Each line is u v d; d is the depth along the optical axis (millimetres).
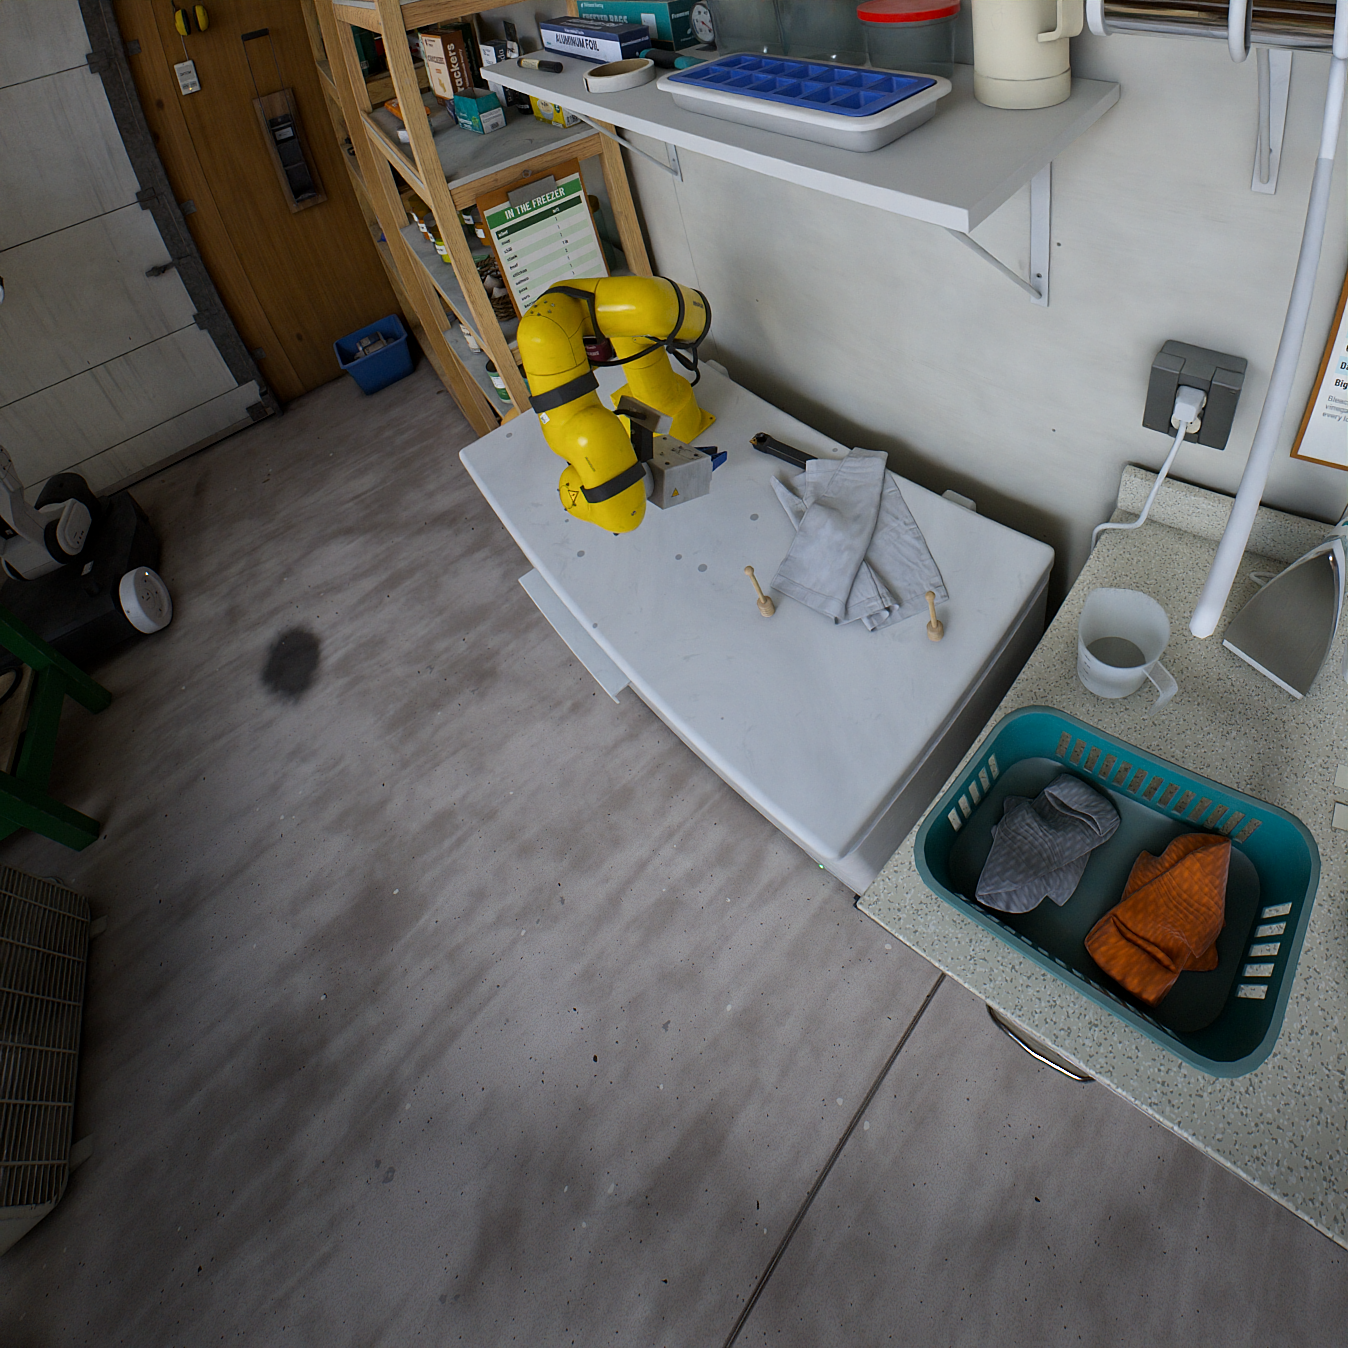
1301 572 445
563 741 956
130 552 943
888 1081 423
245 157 1761
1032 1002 246
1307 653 443
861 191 462
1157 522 738
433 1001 428
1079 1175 303
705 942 607
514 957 522
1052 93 583
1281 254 590
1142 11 313
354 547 1339
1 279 761
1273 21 276
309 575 1199
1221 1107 164
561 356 645
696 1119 359
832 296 1030
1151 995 234
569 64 893
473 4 984
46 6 1085
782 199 1026
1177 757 437
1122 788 404
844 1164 324
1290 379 214
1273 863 299
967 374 903
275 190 1870
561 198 1161
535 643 1191
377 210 1550
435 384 2134
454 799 766
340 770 745
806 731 528
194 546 1151
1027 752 453
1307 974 229
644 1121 348
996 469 936
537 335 635
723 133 572
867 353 1025
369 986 418
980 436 931
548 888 649
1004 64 575
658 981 534
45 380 1069
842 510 838
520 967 510
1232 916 283
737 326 1258
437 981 456
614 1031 451
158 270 1433
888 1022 503
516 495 833
